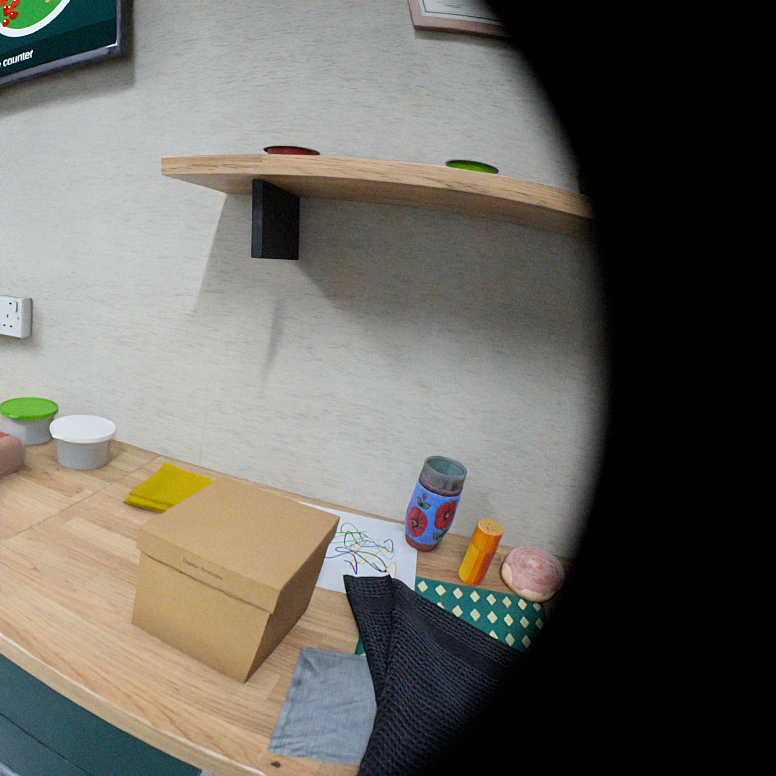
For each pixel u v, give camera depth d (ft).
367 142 1.962
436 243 1.826
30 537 2.193
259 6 2.131
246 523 1.504
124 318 3.173
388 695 0.995
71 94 3.138
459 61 1.467
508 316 1.601
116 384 3.297
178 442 3.038
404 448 2.077
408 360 2.022
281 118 2.248
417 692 0.981
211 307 2.754
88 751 1.447
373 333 2.138
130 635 1.555
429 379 1.951
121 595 1.784
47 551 2.086
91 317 3.351
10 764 1.907
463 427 1.833
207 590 1.352
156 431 3.138
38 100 3.341
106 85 2.939
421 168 1.291
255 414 2.662
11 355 3.942
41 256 3.566
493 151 1.488
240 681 1.272
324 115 2.082
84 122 3.112
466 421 1.820
